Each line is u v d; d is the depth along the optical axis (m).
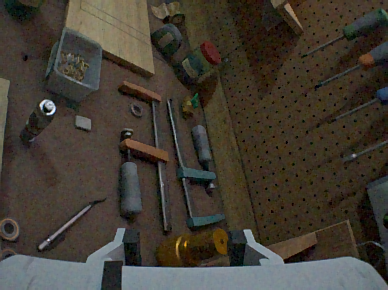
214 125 0.775
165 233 0.530
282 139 0.622
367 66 0.472
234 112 0.732
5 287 0.104
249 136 0.685
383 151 0.466
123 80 0.621
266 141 0.649
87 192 0.446
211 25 0.868
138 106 0.612
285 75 0.650
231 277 0.128
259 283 0.125
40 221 0.368
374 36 0.513
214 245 0.418
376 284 0.111
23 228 0.345
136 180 0.495
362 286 0.115
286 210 0.578
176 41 0.743
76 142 0.469
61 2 0.568
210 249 0.466
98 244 0.421
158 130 0.618
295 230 0.554
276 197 0.601
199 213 0.625
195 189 0.649
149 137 0.608
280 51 0.673
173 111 0.683
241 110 0.718
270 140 0.643
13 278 0.112
